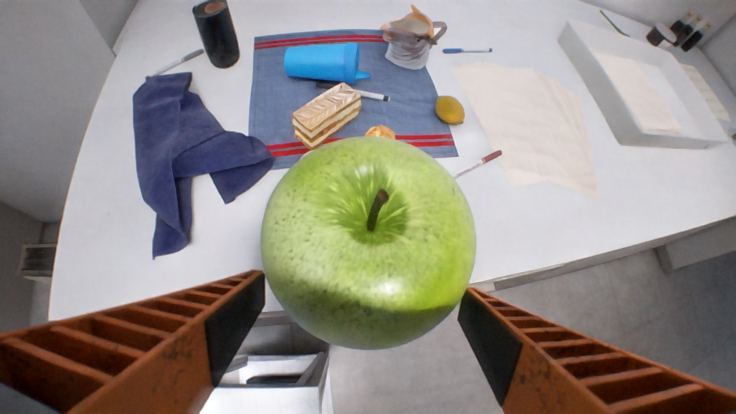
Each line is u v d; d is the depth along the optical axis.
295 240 0.079
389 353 1.230
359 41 0.602
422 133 0.524
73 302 0.340
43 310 1.032
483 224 0.475
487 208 0.487
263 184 0.453
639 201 0.552
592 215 0.515
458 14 0.703
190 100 0.485
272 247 0.083
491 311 0.084
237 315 0.078
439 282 0.080
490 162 0.523
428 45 0.547
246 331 0.086
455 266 0.082
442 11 0.698
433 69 0.597
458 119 0.502
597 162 0.571
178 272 0.386
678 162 0.639
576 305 1.409
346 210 0.088
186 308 0.065
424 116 0.540
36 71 0.489
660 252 1.596
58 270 0.351
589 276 1.483
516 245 0.469
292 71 0.506
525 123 0.570
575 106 0.629
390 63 0.585
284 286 0.081
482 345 0.083
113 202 0.407
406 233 0.083
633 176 0.578
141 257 0.384
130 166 0.434
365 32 0.617
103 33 0.495
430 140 0.521
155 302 0.063
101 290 0.356
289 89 0.528
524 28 0.733
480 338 0.086
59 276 0.348
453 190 0.090
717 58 1.029
